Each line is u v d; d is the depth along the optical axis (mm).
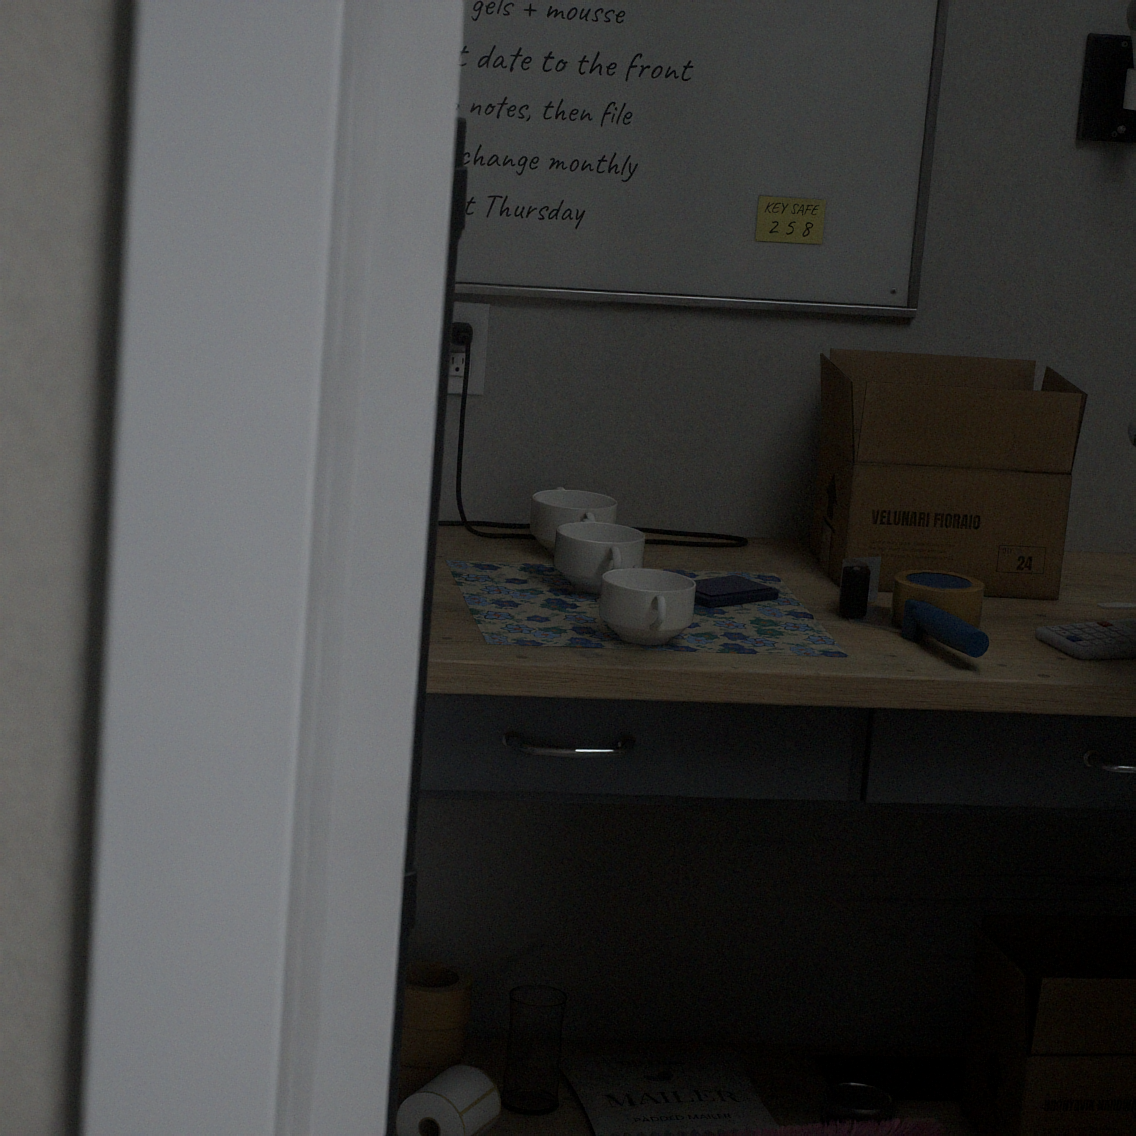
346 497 1017
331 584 1022
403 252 1077
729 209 4149
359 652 1107
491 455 4189
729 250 4161
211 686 960
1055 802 3781
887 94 4144
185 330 934
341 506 1017
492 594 3862
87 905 985
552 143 4095
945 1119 4176
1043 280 4244
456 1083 3935
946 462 3996
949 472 4000
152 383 937
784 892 4391
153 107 918
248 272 933
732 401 4220
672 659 3648
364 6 982
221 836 972
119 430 939
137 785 964
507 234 4114
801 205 4160
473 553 4055
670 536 4228
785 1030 4439
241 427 943
